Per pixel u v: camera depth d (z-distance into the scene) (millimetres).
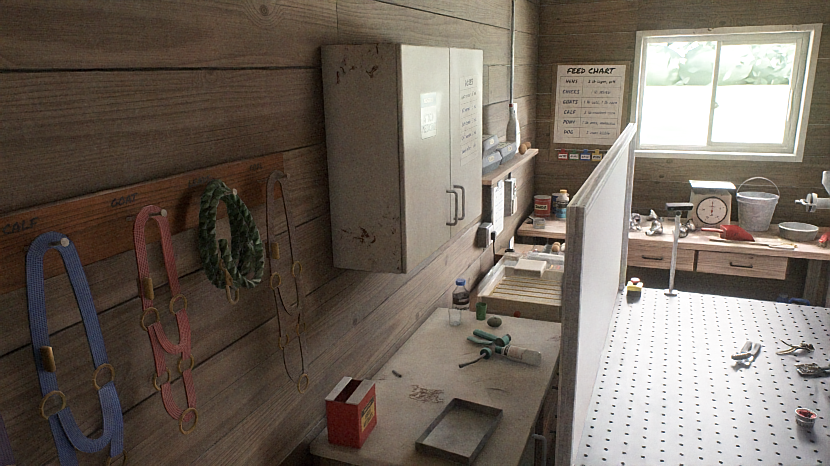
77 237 874
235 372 1273
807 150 3547
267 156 1283
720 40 3632
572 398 1320
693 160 3788
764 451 1769
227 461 1274
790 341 2459
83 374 928
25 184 818
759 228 3541
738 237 3338
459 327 2273
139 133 990
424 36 2108
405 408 1738
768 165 3642
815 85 3452
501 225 3191
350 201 1556
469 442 1568
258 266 1135
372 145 1493
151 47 997
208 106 1135
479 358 1979
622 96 3834
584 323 1676
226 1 1156
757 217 3518
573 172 4082
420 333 2229
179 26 1051
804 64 3503
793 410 1973
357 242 1580
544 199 3950
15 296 818
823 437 1828
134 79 972
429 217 1671
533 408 1723
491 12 2872
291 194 1418
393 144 1471
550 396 2046
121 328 988
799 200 3627
